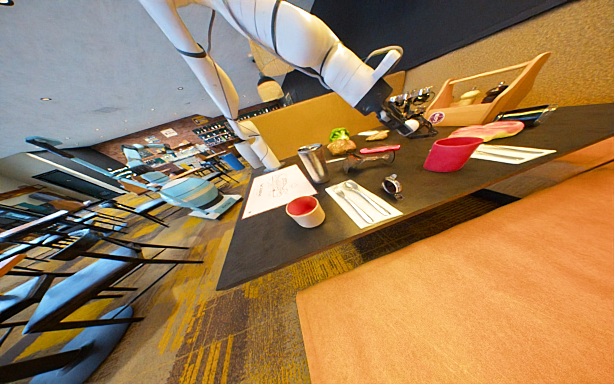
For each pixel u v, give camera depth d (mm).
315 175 419
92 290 644
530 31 624
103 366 651
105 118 3767
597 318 232
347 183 392
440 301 301
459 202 892
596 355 206
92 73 1674
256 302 708
